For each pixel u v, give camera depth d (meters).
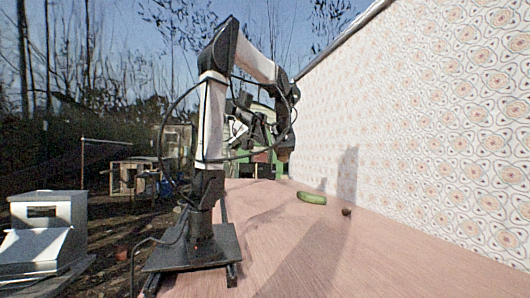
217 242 0.420
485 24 0.510
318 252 0.479
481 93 0.515
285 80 0.610
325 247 0.506
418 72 0.677
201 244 0.408
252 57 0.520
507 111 0.468
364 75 0.925
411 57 0.703
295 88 0.689
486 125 0.504
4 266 1.326
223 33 0.425
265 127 0.819
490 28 0.501
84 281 1.511
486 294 0.356
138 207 3.348
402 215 0.723
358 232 0.616
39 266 1.380
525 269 0.436
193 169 0.457
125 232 2.386
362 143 0.928
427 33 0.651
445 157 0.592
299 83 1.653
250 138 0.794
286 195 1.094
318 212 0.806
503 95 0.475
